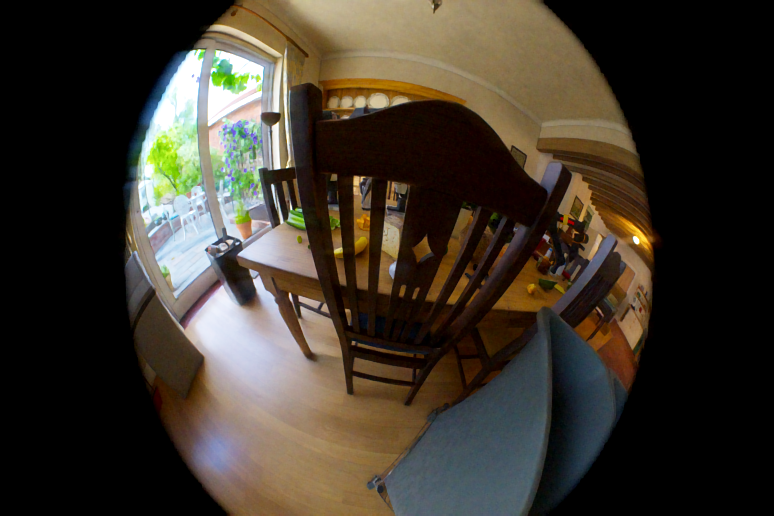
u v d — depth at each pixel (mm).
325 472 359
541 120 1486
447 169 143
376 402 697
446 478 135
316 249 232
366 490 331
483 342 609
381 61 1577
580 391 107
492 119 1848
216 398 354
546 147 1582
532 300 423
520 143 1922
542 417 71
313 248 232
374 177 162
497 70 1113
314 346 886
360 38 1159
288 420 494
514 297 423
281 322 945
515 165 120
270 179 557
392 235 467
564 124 1021
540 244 965
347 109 1934
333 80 1581
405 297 293
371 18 797
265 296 1079
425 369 527
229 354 593
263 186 528
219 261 656
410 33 1015
